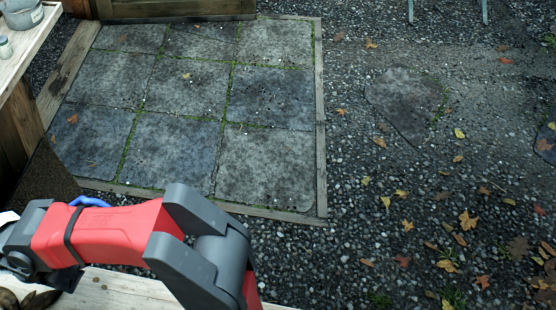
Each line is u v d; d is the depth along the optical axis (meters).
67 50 2.817
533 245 1.745
